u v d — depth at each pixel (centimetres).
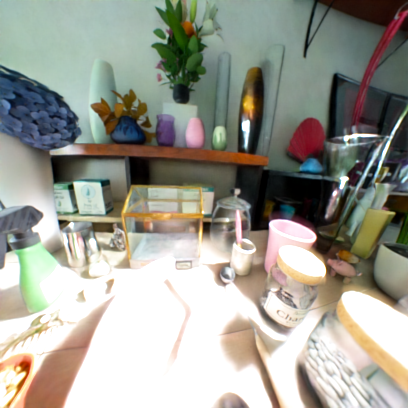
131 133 40.6
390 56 72.3
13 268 24.8
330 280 28.0
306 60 65.3
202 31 37.8
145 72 57.1
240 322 19.9
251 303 23.5
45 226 29.1
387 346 8.0
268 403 11.4
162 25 51.5
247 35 57.7
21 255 16.0
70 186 46.4
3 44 45.7
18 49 46.5
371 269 30.9
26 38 45.9
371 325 9.0
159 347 15.8
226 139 47.7
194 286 27.1
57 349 14.2
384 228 32.1
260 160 49.9
